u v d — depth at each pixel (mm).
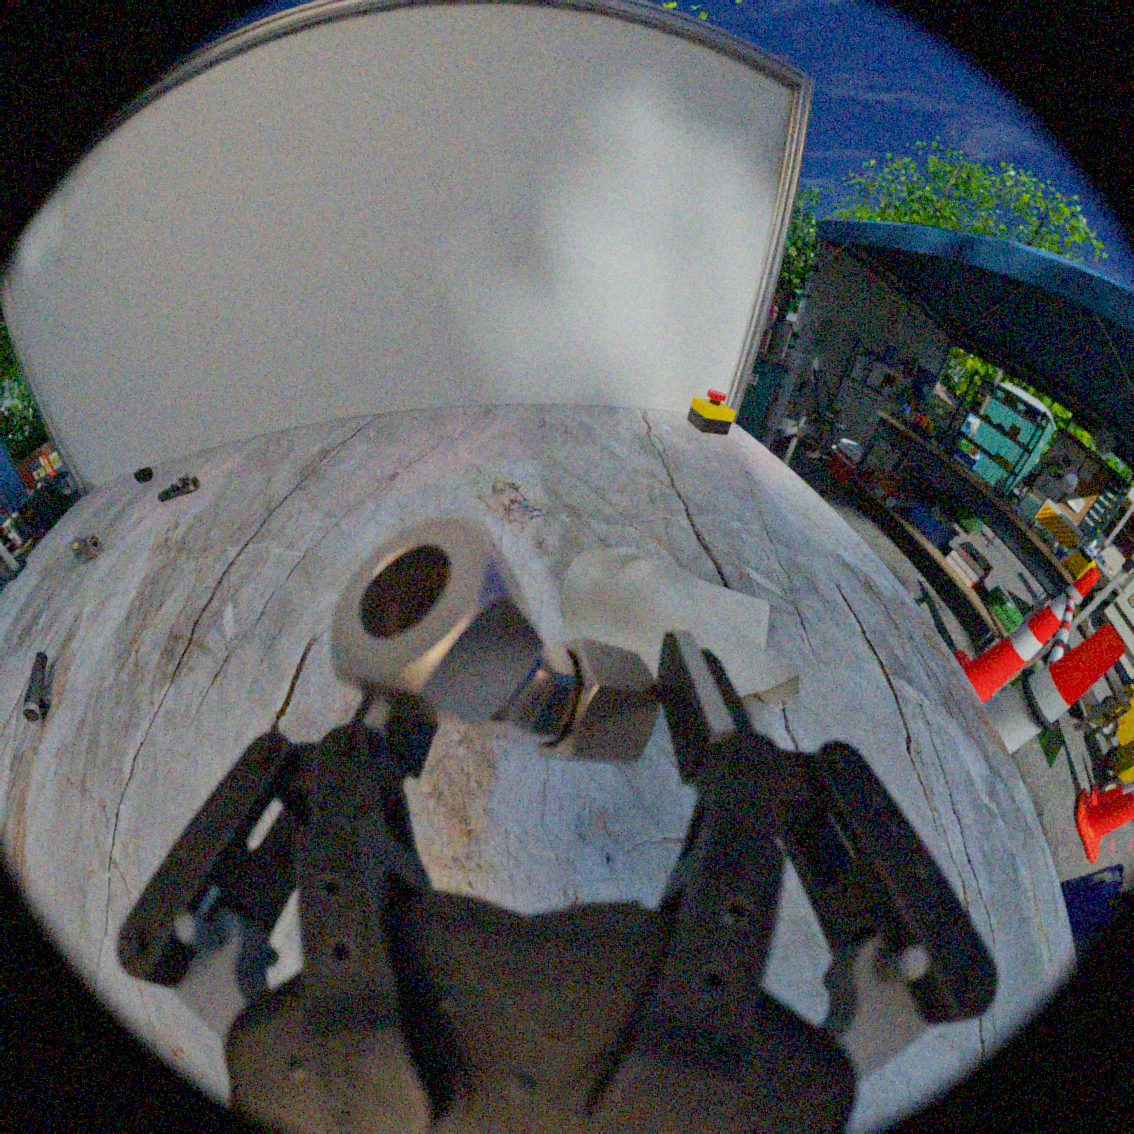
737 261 451
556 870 142
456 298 450
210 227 191
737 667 218
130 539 260
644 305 512
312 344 428
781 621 286
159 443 404
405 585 66
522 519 356
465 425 528
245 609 230
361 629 51
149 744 118
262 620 226
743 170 312
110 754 93
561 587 293
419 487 385
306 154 184
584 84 196
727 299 510
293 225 266
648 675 100
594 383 615
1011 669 713
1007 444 2634
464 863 139
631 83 195
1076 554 533
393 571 63
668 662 88
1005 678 742
